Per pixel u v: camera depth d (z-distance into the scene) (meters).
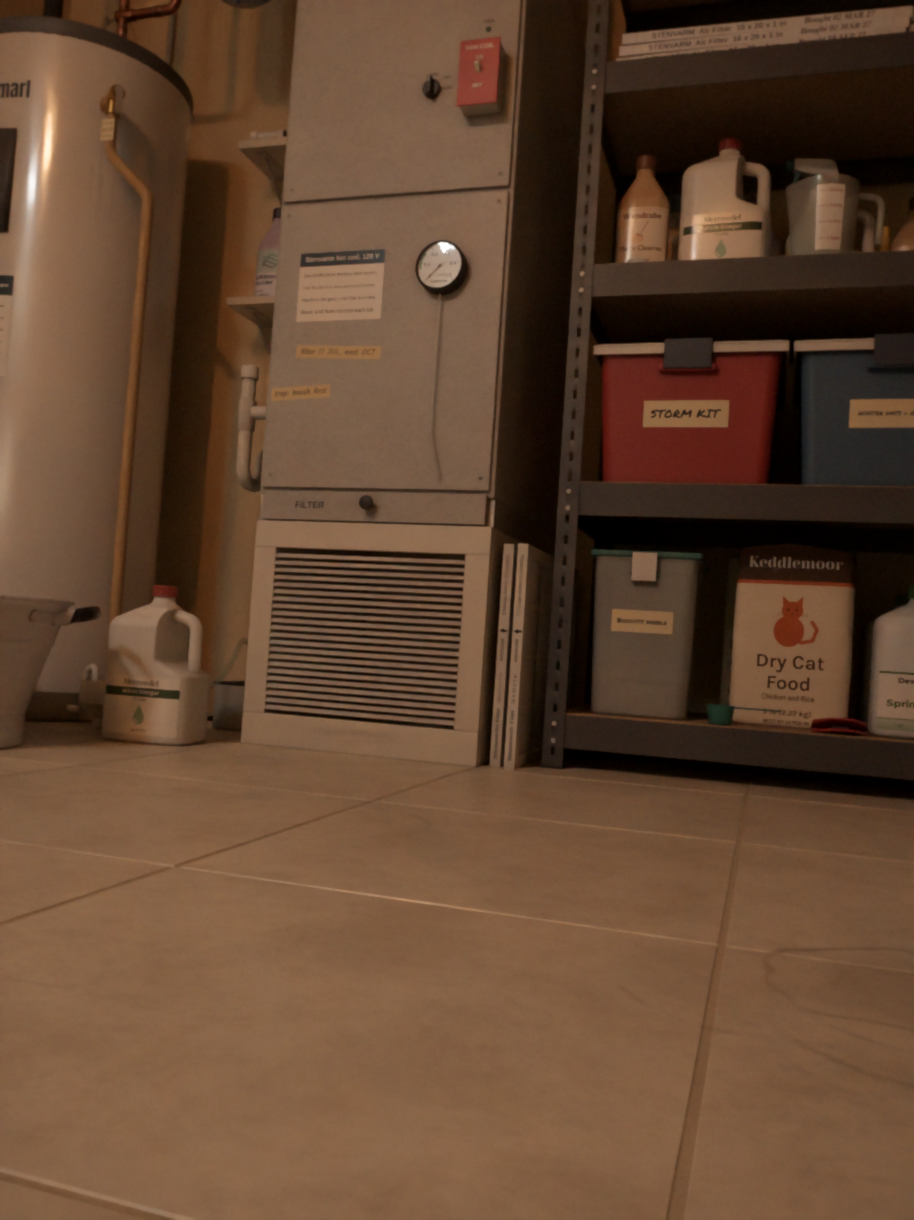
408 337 1.830
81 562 2.121
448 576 1.795
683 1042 0.542
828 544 2.115
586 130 1.854
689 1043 0.541
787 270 1.741
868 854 1.149
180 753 1.670
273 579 1.890
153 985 0.576
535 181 1.938
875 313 1.961
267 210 2.574
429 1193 0.375
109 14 2.748
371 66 1.879
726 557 2.202
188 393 2.615
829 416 1.744
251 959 0.634
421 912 0.774
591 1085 0.480
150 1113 0.423
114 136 2.085
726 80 1.787
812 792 1.707
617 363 1.848
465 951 0.681
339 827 1.104
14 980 0.568
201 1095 0.442
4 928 0.662
